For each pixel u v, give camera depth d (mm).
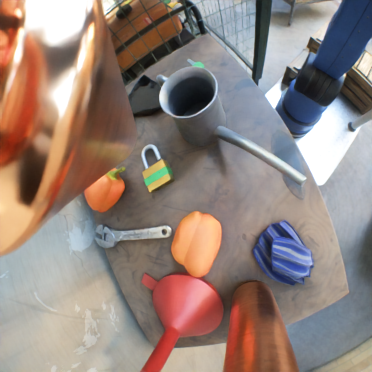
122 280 308
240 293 200
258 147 160
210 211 257
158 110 302
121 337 253
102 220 333
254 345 96
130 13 432
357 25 103
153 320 278
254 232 232
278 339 97
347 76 445
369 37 101
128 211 309
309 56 294
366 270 612
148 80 280
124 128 63
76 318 200
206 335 240
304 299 191
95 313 241
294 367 64
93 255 320
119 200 319
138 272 295
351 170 726
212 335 236
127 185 314
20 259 164
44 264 203
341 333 593
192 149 274
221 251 247
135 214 303
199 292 230
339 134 563
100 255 339
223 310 236
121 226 314
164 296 236
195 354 405
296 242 189
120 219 315
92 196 250
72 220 310
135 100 298
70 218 307
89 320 220
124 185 303
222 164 256
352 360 408
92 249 326
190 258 192
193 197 268
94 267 305
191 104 269
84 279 266
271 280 216
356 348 475
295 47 863
